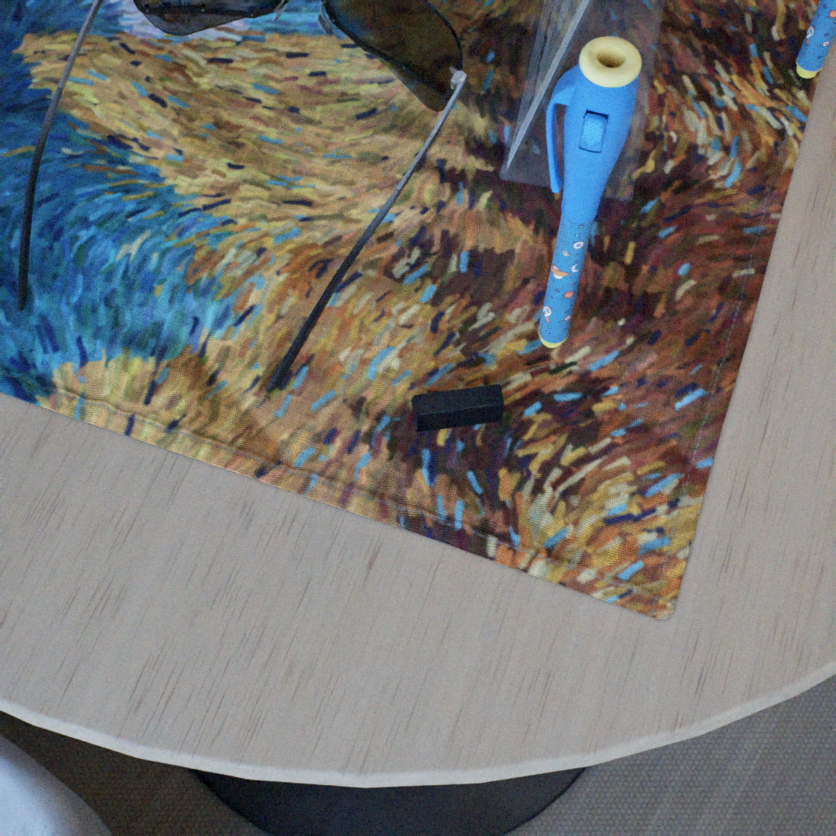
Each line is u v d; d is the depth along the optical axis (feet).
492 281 1.591
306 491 1.455
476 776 1.320
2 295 1.573
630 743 1.331
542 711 1.344
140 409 1.502
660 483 1.465
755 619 1.394
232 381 1.521
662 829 3.701
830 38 1.675
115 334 1.550
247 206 1.640
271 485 1.462
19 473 1.466
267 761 1.317
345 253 1.608
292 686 1.354
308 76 1.742
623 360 1.540
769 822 3.713
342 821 3.674
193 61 1.752
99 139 1.689
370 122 1.707
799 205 1.654
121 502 1.451
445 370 1.530
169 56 1.756
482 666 1.366
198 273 1.592
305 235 1.620
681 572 1.415
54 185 1.653
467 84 1.738
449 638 1.380
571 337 1.553
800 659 1.373
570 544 1.429
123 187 1.652
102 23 1.784
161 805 3.718
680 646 1.379
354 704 1.346
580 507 1.450
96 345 1.542
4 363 1.529
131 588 1.403
